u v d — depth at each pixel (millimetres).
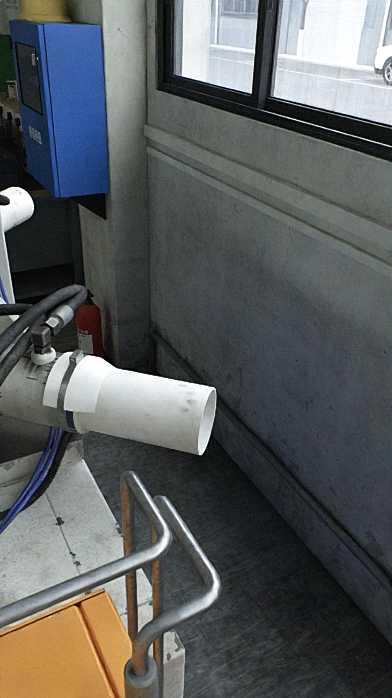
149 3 2209
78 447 1010
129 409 864
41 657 473
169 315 2752
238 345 2214
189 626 1818
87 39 2197
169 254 2587
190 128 2153
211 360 2457
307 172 1621
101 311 3095
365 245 1486
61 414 886
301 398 1914
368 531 1758
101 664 474
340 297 1621
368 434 1651
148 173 2585
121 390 875
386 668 1725
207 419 945
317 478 1941
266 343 2029
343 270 1583
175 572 1989
